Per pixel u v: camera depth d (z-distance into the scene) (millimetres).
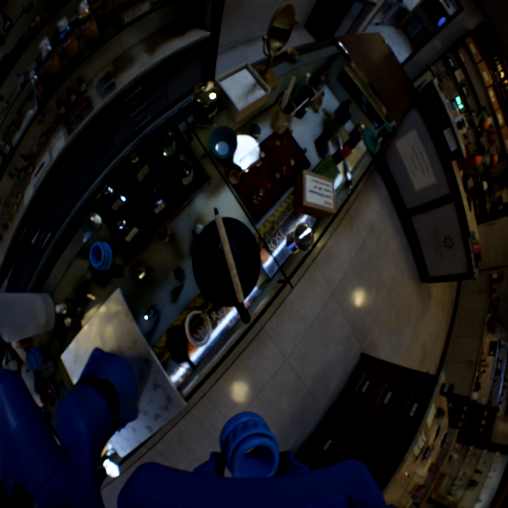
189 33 927
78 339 344
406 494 604
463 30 827
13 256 534
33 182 550
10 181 429
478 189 3473
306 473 113
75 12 308
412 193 1683
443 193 1325
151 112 1186
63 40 294
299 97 551
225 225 423
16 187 483
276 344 1403
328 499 81
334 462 984
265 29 1628
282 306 1448
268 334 1395
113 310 391
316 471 113
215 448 1173
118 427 281
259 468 149
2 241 409
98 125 834
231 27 1331
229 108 532
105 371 311
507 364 818
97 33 441
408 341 1883
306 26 1933
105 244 392
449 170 1152
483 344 1488
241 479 111
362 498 71
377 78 861
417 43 4073
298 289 1499
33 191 552
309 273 1541
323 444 1175
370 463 783
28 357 216
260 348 1366
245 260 412
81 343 346
